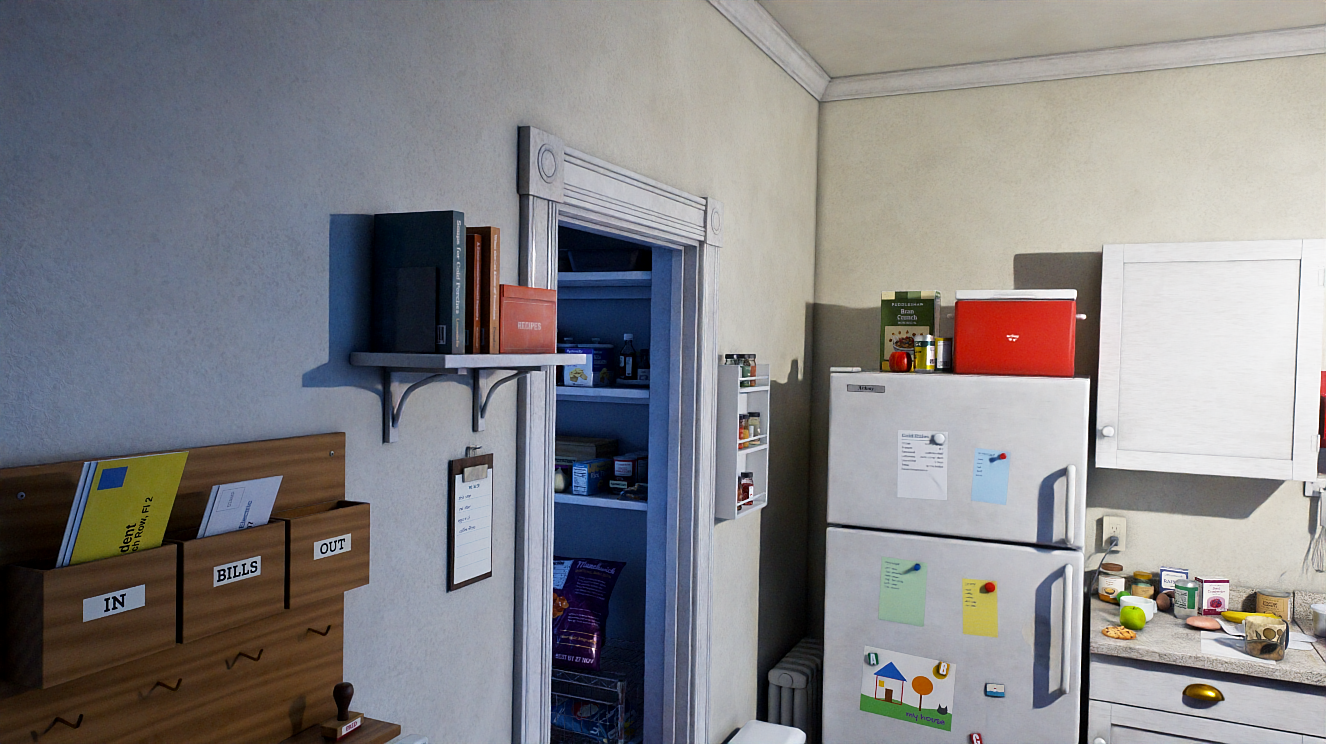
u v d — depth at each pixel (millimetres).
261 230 1292
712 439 2793
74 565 996
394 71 1524
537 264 1898
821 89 3716
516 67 1837
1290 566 3166
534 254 1879
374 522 1512
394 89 1525
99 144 1084
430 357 1386
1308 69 3116
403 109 1545
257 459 1280
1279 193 3155
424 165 1597
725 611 2991
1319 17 2986
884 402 2976
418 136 1581
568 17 2009
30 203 1017
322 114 1387
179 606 1116
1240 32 3129
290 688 1347
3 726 997
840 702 3057
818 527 3828
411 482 1591
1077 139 3402
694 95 2638
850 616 3037
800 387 3679
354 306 1457
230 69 1240
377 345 1476
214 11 1216
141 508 1045
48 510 1030
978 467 2863
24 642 980
